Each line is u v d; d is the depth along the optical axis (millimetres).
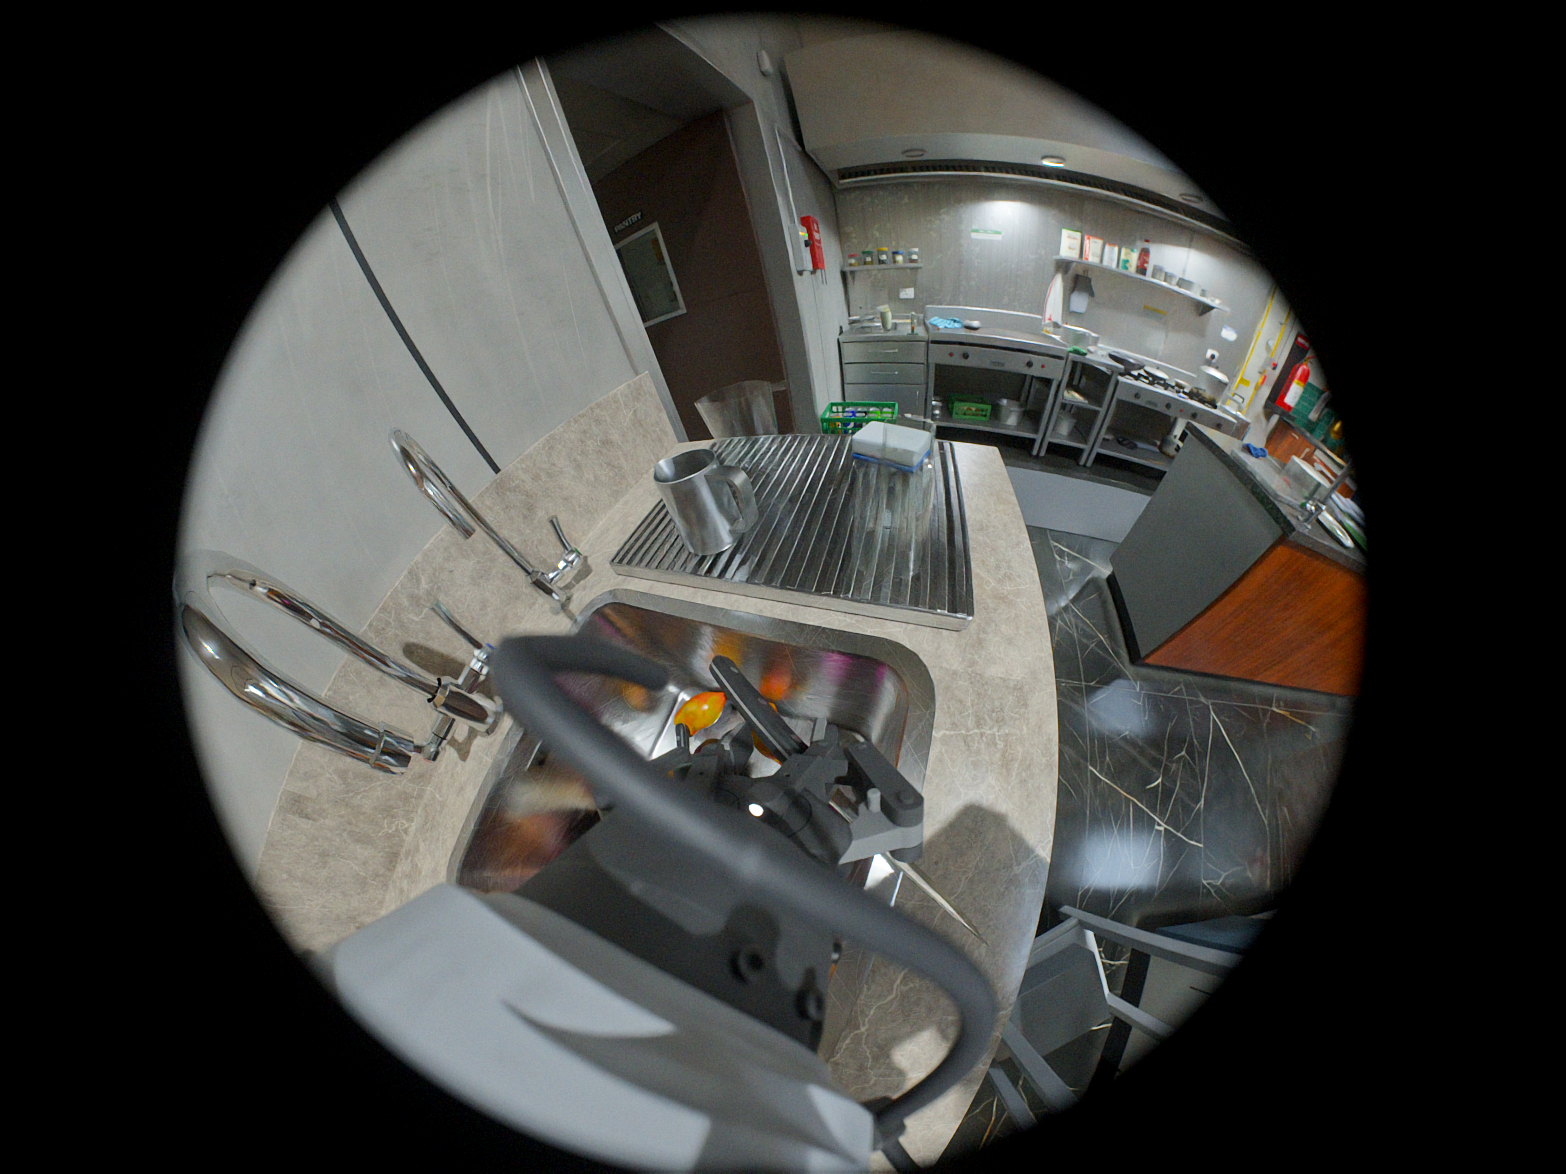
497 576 324
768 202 685
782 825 86
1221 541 445
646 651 431
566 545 340
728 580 298
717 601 314
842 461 423
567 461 389
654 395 511
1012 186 729
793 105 479
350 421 131
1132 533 936
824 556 294
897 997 94
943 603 236
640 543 370
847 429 1493
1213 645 554
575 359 360
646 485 515
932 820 162
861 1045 76
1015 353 1351
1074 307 1180
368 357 122
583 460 414
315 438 103
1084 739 808
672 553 343
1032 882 117
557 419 370
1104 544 1275
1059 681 968
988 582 260
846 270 1566
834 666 278
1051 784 150
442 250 127
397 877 151
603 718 374
